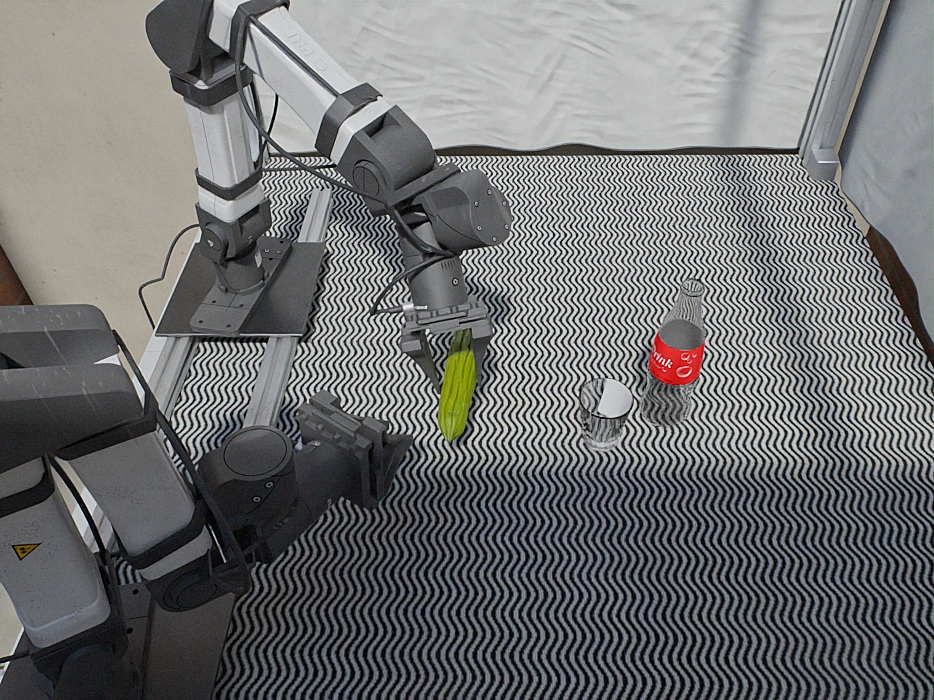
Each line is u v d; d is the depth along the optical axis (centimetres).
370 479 74.5
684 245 120.0
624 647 76.6
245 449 62.6
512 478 90.8
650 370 90.5
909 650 75.6
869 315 108.2
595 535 85.3
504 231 75.4
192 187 157.1
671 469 91.1
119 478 53.6
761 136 136.9
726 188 130.2
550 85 132.1
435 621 79.0
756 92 131.0
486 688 74.2
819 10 120.6
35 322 48.8
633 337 106.4
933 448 92.2
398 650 77.0
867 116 120.4
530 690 73.9
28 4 132.9
